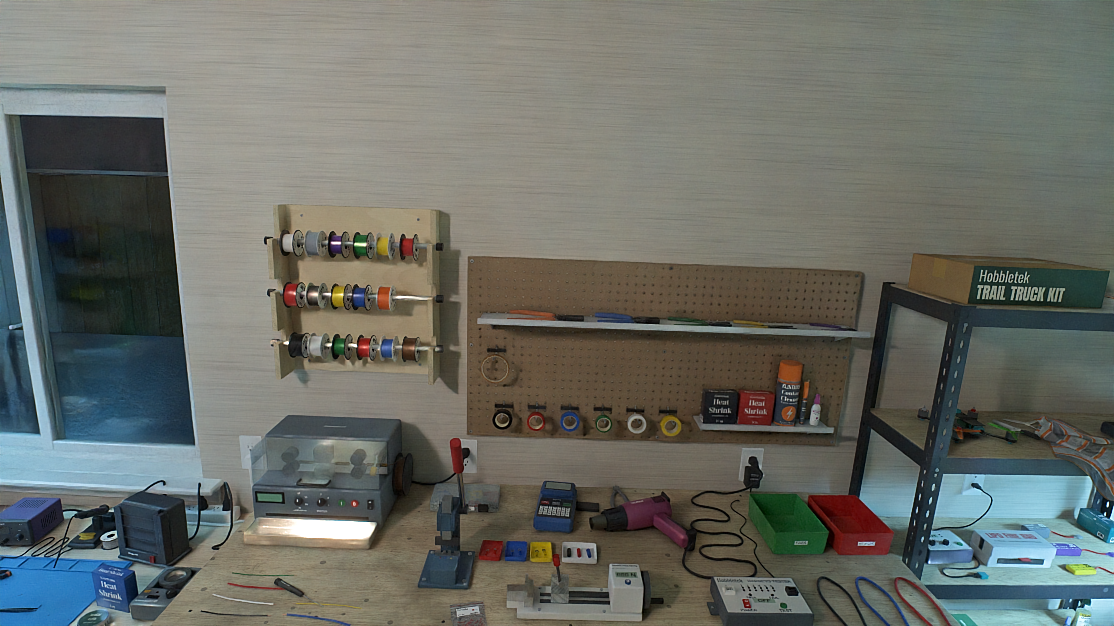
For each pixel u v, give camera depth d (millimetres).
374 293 1726
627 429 1812
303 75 1605
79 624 1337
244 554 1451
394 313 1740
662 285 1716
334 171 1662
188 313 1746
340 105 1623
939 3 1578
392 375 1794
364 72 1605
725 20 1585
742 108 1635
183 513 1628
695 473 1873
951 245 1723
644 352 1759
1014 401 1832
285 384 1797
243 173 1660
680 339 1751
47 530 1695
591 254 1719
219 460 1850
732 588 1326
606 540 1580
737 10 1580
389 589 1353
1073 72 1619
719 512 1739
